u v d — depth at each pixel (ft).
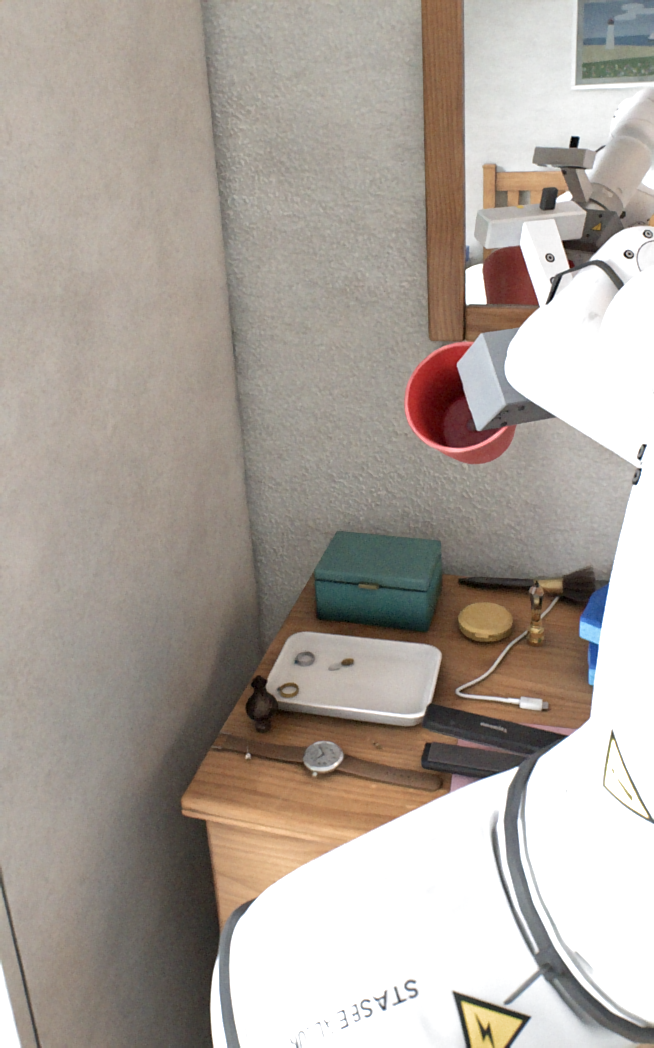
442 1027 0.815
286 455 3.948
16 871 2.459
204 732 3.643
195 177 3.353
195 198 3.360
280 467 3.977
